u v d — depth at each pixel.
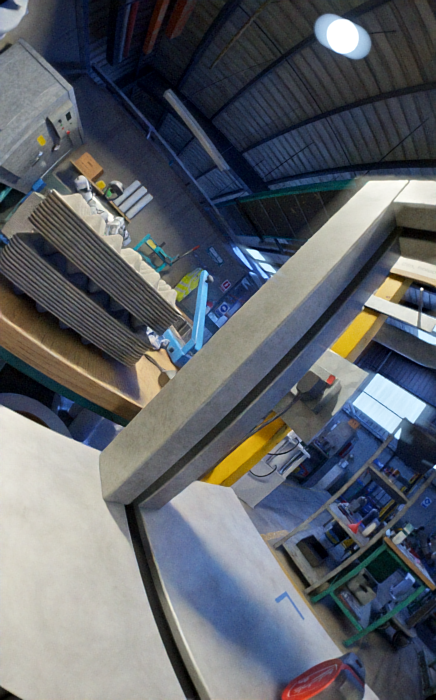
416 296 4.644
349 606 1.055
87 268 0.294
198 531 0.277
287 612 0.212
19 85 0.802
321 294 0.218
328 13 0.886
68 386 0.295
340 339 0.526
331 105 2.104
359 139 2.359
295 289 0.225
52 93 0.982
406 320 0.431
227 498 0.422
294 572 1.468
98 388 0.319
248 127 3.476
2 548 0.088
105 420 1.533
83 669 0.051
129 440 0.241
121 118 2.194
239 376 0.214
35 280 0.262
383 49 0.986
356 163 2.813
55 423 0.687
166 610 0.141
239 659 0.114
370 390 7.800
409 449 2.087
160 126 4.777
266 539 1.716
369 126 2.060
